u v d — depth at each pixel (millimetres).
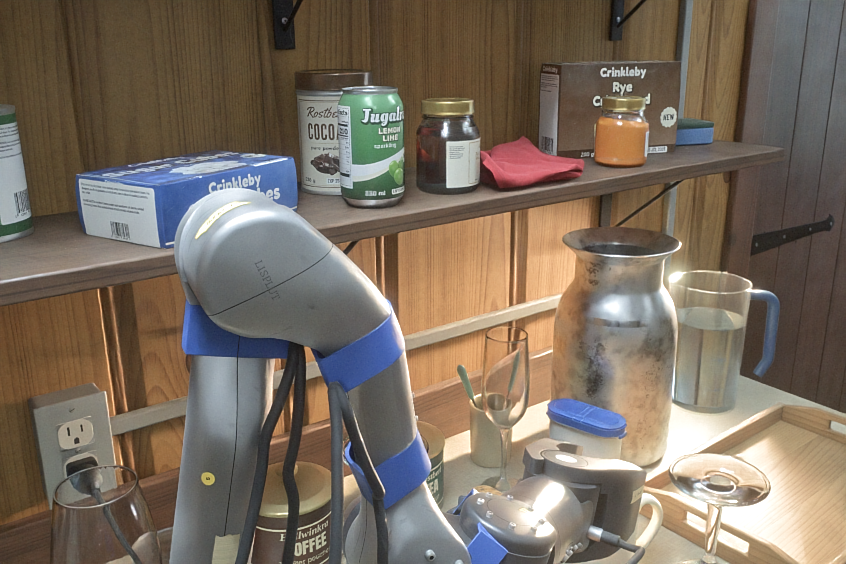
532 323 1252
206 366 423
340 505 403
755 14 1382
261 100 897
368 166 782
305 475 902
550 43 1136
